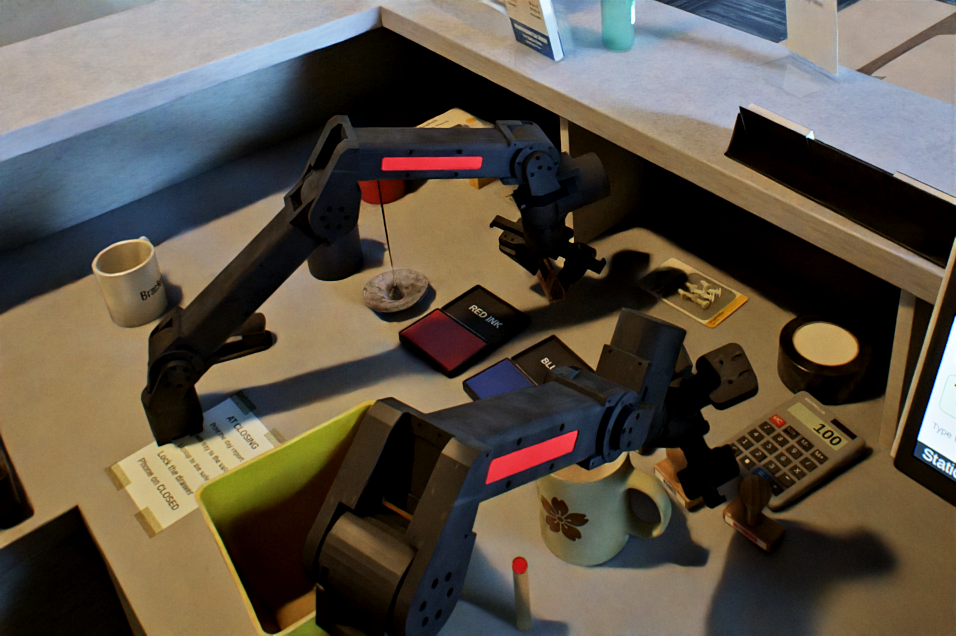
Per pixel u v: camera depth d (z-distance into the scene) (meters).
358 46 1.866
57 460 1.161
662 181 1.521
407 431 0.619
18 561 1.077
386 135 1.136
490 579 0.993
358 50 1.869
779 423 1.130
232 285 1.121
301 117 1.832
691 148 1.178
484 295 1.387
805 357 1.181
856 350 1.189
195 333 1.127
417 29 1.569
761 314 1.325
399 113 1.889
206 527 1.066
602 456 0.780
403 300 1.361
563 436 0.719
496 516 1.059
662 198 1.530
